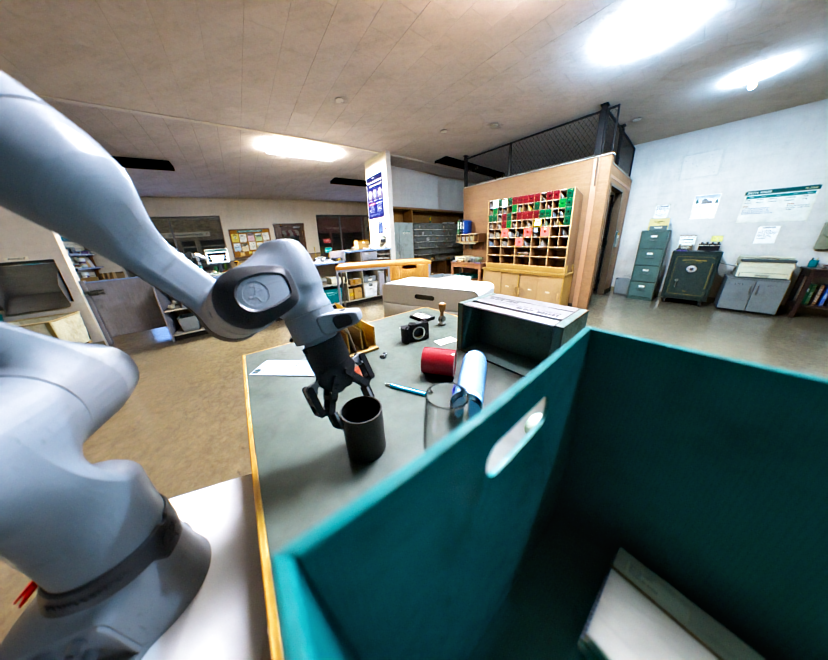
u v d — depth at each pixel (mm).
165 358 2679
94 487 213
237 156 4031
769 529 159
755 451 162
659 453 211
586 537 277
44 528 184
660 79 2340
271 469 406
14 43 1522
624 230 4596
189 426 1566
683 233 3904
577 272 3627
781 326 2656
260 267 313
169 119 2697
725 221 3473
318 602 79
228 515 406
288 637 54
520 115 3172
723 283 3450
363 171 5596
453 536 133
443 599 141
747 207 3259
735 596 176
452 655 169
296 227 8438
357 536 86
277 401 602
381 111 2996
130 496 249
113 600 232
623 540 243
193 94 2315
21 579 762
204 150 3644
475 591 172
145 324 3419
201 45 1753
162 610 266
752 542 167
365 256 4624
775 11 1543
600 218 3206
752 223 3257
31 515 171
